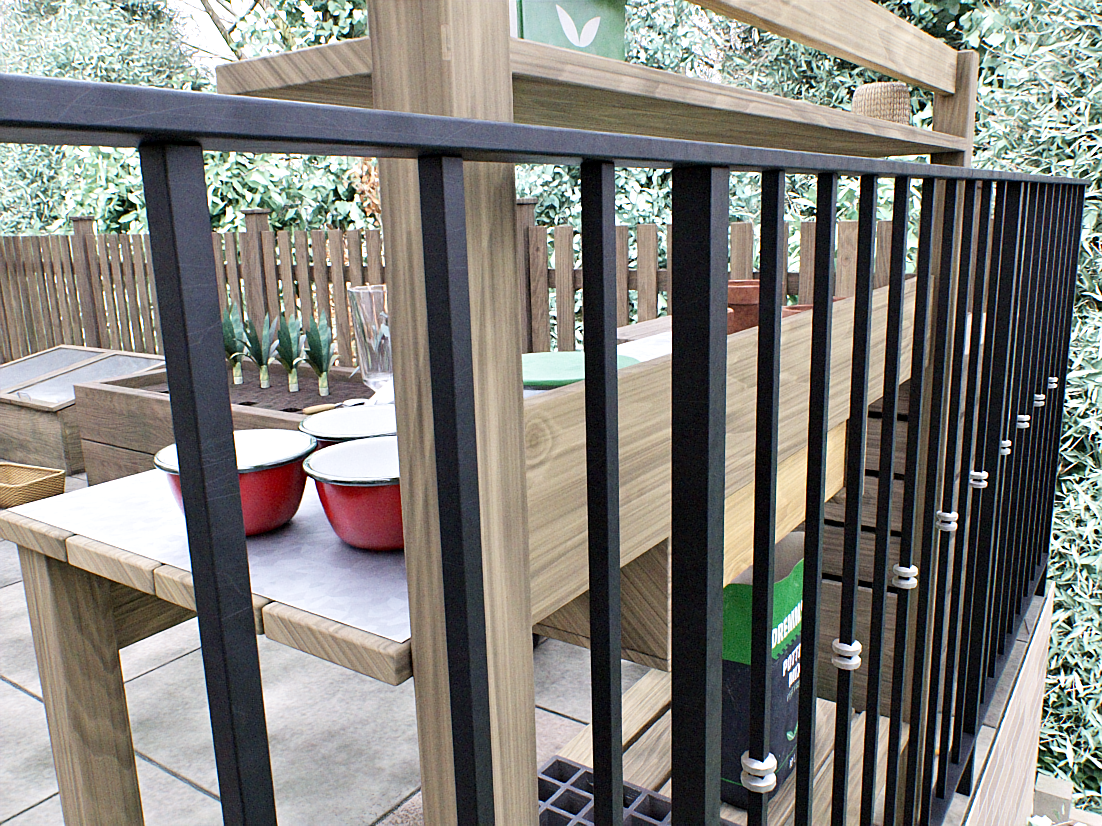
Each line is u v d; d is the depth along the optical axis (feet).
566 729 6.384
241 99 0.823
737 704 4.257
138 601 2.760
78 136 0.749
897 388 3.112
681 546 1.902
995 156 14.506
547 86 1.615
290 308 13.355
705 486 1.840
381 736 6.372
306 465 2.079
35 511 2.476
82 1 34.773
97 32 33.377
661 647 2.567
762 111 2.296
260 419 9.851
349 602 1.831
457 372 1.188
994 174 3.907
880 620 3.289
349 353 12.828
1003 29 17.763
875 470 6.742
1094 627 13.203
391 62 1.392
